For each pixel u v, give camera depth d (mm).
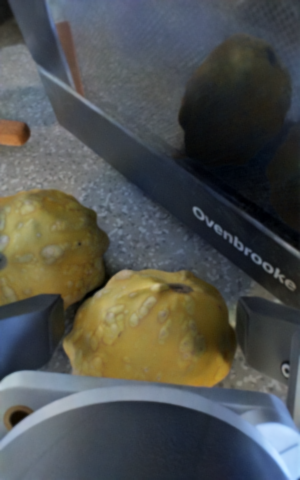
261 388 187
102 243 190
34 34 207
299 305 179
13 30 374
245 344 144
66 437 51
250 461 52
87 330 146
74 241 176
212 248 230
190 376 136
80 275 181
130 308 139
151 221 244
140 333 133
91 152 280
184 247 232
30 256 164
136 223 244
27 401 67
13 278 165
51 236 169
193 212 201
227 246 196
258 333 138
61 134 292
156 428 51
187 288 148
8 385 67
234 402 68
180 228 239
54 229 169
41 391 66
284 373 131
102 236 190
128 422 52
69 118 250
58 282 174
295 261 158
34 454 50
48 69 224
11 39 366
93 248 185
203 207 188
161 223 242
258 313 137
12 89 327
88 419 54
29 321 134
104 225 245
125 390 59
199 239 234
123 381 71
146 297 140
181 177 186
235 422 59
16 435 59
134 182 236
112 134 215
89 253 184
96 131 230
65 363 202
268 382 188
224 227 185
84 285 186
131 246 236
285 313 137
